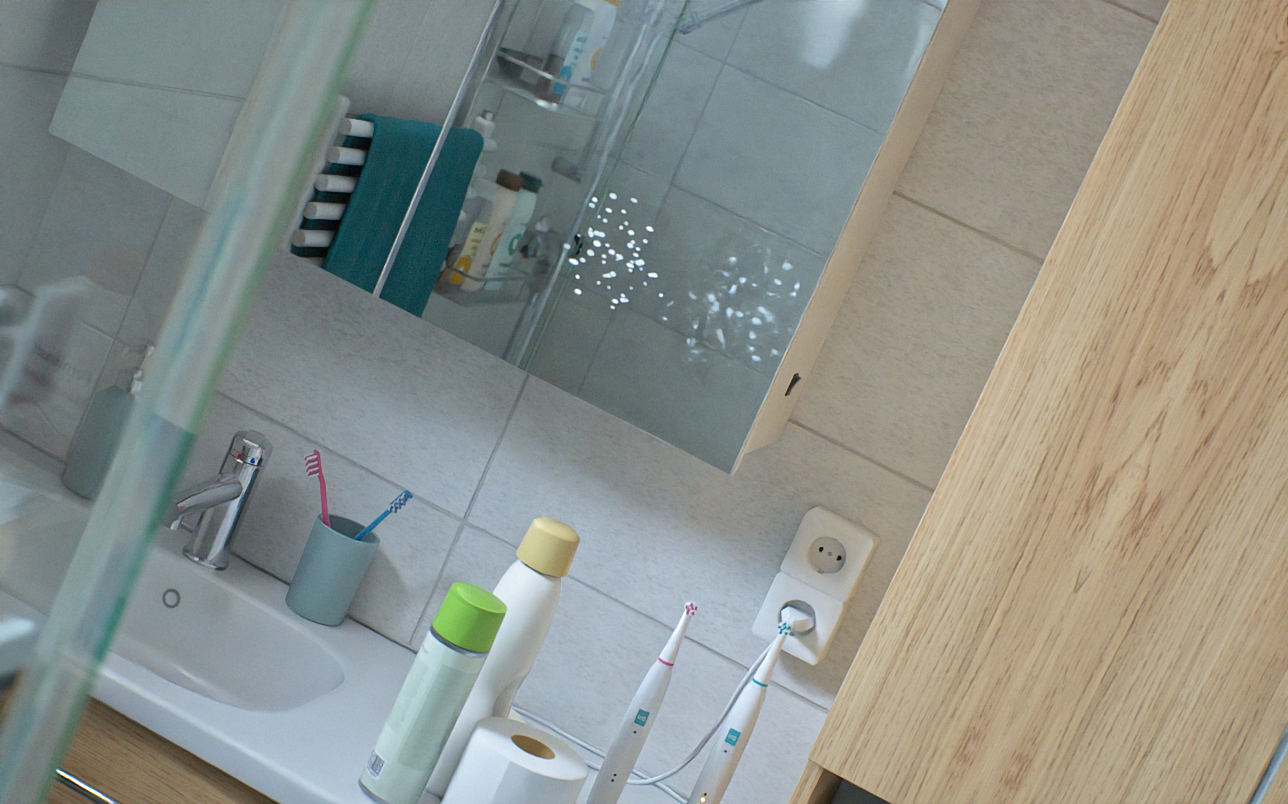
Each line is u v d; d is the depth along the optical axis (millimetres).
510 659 2055
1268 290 1885
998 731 1971
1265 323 1887
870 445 2292
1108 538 1934
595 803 2224
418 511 2431
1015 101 2229
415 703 1992
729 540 2339
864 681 2001
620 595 2375
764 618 2290
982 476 1960
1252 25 1874
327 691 2312
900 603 1988
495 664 2057
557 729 2387
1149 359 1915
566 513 2385
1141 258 1911
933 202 2258
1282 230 1879
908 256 2269
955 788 1985
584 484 2378
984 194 2244
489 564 2413
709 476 2340
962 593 1972
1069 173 2220
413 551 2436
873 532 2297
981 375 2257
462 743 2069
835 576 2267
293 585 2398
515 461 2397
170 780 2032
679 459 2348
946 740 1984
